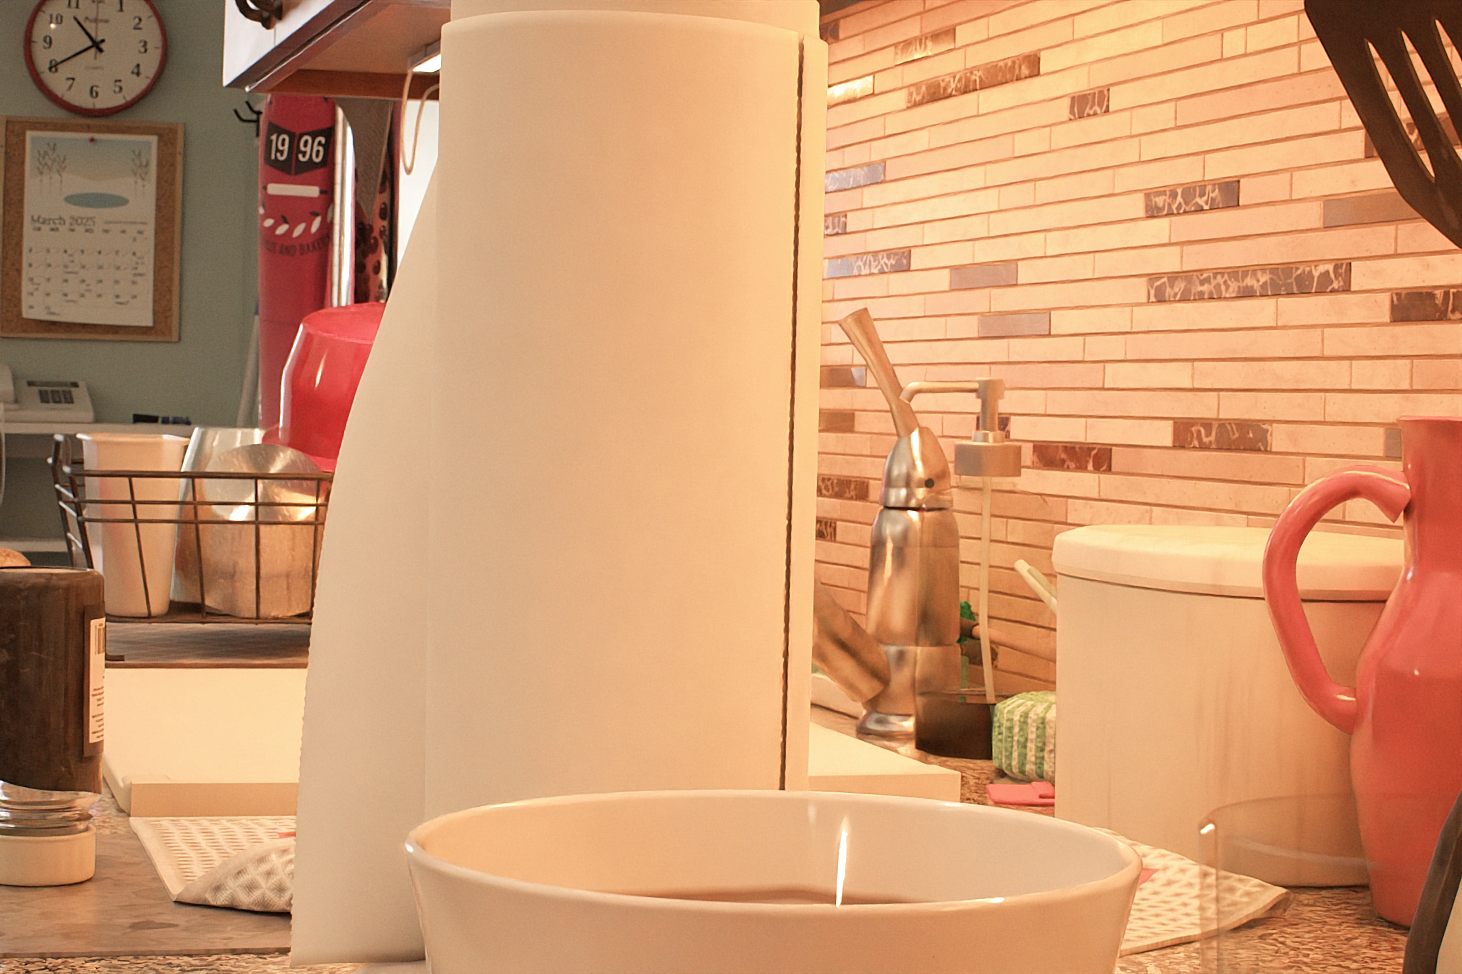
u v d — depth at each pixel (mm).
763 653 742
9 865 951
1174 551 1055
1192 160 1348
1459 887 700
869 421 1766
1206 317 1333
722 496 729
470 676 740
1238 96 1303
